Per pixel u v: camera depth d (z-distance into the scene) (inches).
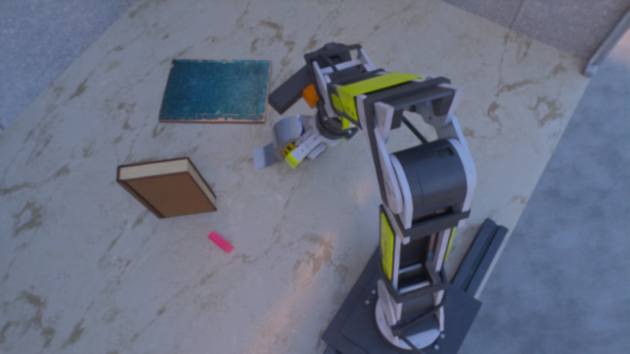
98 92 38.47
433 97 13.03
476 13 39.26
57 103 38.26
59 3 36.14
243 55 39.15
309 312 30.01
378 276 28.30
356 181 33.66
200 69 38.39
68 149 36.33
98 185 34.84
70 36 38.46
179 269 31.74
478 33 38.58
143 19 41.56
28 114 37.98
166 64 39.26
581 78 36.13
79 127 37.13
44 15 35.57
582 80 36.05
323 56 23.28
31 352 30.05
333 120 25.24
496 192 32.64
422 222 15.03
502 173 33.21
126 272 31.89
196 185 28.81
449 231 17.61
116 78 38.97
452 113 14.06
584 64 36.65
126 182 27.40
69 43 38.72
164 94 37.58
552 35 36.69
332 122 25.54
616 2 31.63
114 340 30.04
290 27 40.11
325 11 40.62
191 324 30.16
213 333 29.83
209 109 36.70
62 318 30.84
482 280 28.67
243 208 33.33
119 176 27.28
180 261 31.97
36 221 33.92
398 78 17.17
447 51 38.01
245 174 34.46
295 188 33.73
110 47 40.43
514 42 37.97
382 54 38.29
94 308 30.99
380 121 13.89
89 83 38.92
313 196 33.38
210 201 31.61
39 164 35.92
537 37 37.67
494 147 34.11
